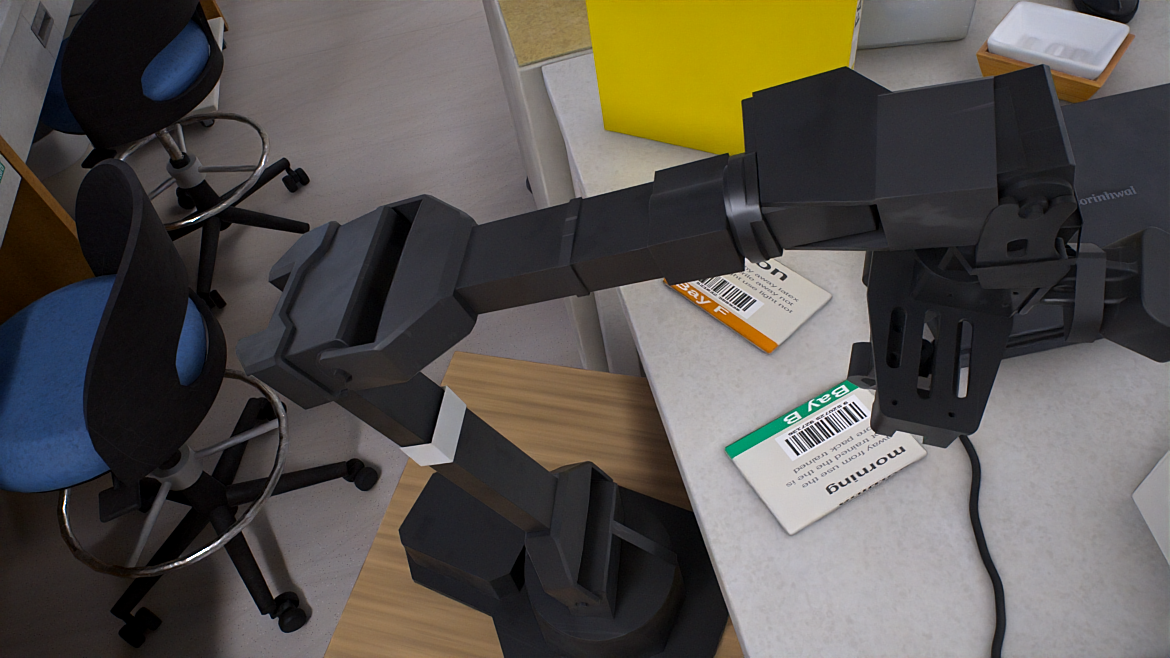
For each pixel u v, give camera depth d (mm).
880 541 619
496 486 556
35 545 1780
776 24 746
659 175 369
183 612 1640
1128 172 765
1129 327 357
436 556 739
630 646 668
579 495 624
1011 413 667
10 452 1180
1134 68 890
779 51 765
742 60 791
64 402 1216
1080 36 884
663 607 664
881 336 393
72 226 1593
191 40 1821
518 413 883
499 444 570
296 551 1686
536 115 1101
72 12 2296
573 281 371
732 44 783
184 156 2044
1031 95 299
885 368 386
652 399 871
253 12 3023
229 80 2773
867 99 324
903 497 637
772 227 339
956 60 938
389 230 437
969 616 579
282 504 1757
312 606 1610
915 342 390
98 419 1109
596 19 835
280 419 1550
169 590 1673
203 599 1650
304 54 2806
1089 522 606
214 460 1850
